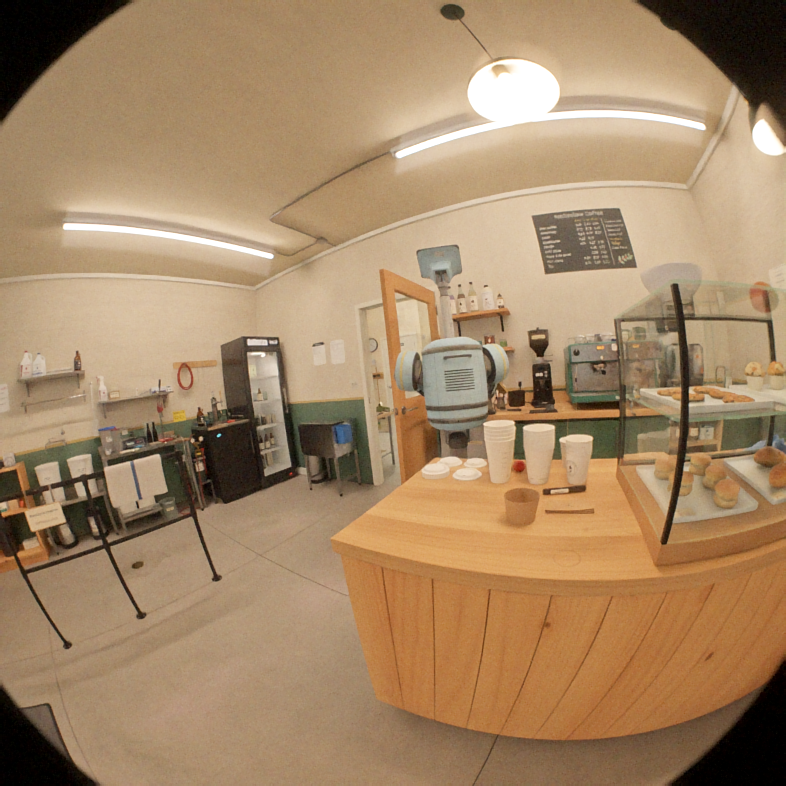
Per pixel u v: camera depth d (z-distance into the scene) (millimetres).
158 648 855
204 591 1451
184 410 3160
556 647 385
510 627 438
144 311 2639
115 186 1038
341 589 1570
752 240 533
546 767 279
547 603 397
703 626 195
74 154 513
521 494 623
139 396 2468
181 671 760
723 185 575
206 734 451
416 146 1462
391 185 2042
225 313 3688
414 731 597
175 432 3038
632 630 299
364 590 623
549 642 394
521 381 2399
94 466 2072
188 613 1207
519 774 292
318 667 958
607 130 962
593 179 1616
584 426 1669
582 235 1877
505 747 437
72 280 1732
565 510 562
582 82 629
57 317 1641
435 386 1345
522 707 425
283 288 3767
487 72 453
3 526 415
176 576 1558
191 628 1088
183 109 736
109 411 2291
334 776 383
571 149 1313
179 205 1631
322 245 3106
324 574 1735
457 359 1286
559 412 1754
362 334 3201
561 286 2081
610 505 534
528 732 412
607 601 335
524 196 2062
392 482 3411
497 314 2324
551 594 373
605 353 1551
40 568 566
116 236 1601
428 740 545
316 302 3480
